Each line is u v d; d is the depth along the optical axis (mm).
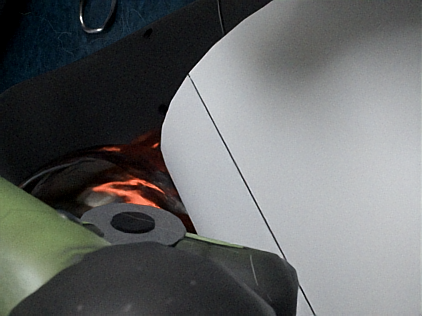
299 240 127
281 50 139
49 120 269
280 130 134
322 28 138
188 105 152
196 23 235
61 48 354
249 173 137
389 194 121
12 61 393
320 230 125
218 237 147
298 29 139
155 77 244
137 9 308
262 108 137
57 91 271
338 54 135
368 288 118
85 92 264
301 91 134
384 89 130
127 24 313
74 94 267
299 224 128
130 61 252
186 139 153
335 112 130
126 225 92
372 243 119
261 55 141
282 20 142
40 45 370
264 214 134
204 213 151
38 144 269
